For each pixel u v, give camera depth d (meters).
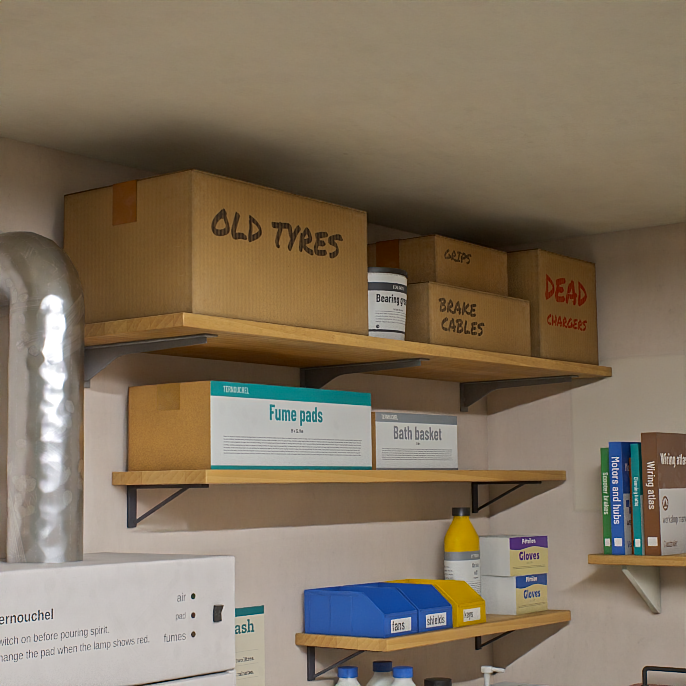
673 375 2.713
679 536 2.598
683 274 2.715
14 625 1.617
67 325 1.834
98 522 2.086
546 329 2.615
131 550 2.134
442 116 1.920
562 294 2.678
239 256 1.945
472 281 2.484
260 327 1.954
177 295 1.879
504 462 2.935
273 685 2.368
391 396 2.700
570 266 2.712
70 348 1.834
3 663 1.601
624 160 2.196
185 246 1.876
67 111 1.868
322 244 2.096
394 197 2.452
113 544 2.106
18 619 1.622
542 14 1.510
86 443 2.079
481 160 2.183
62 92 1.779
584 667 2.785
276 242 2.011
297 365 2.439
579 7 1.489
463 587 2.600
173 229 1.892
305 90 1.785
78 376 1.844
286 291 2.021
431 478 2.435
